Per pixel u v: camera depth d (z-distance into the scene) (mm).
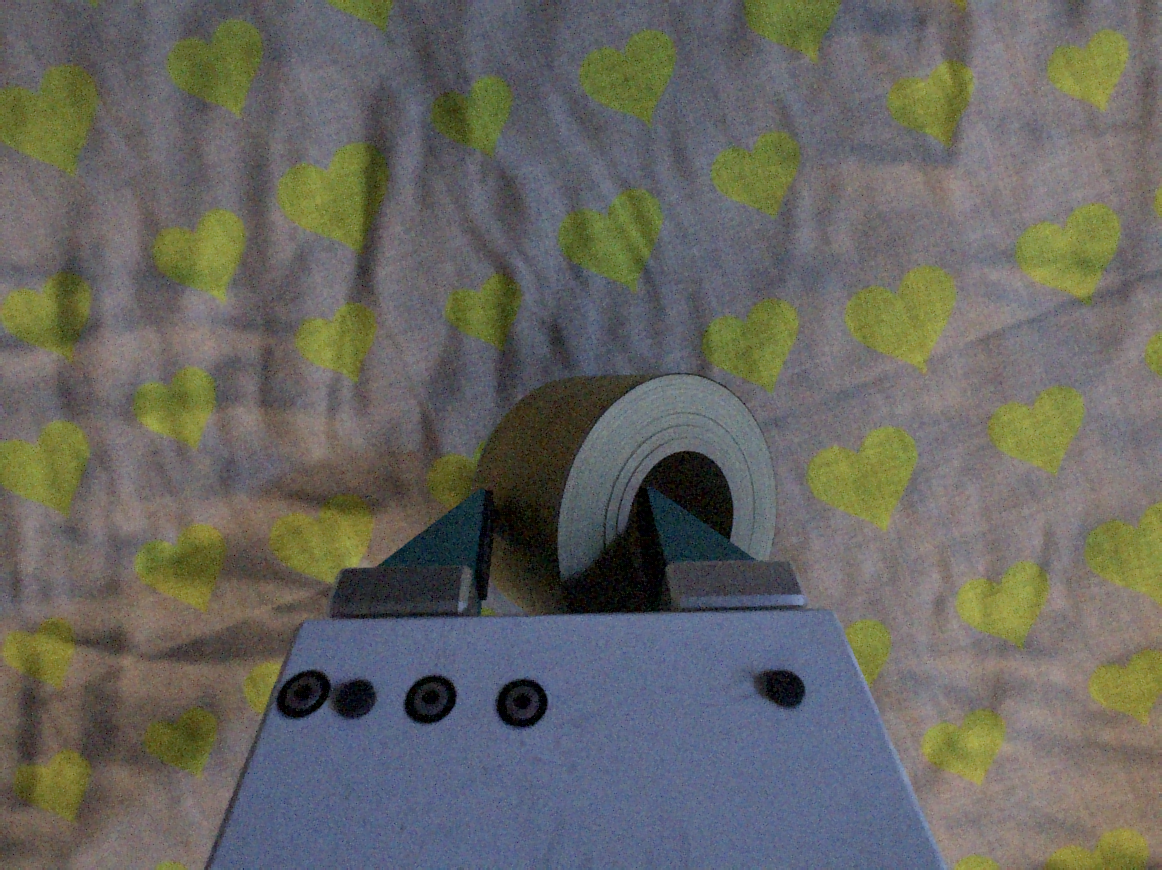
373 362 285
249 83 276
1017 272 279
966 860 300
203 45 275
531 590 165
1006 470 286
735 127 275
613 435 156
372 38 274
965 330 281
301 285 283
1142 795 297
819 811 89
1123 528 287
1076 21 270
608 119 276
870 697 104
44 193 281
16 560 294
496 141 277
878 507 288
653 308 282
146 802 303
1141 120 273
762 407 285
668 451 166
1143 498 286
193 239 282
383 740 96
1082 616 290
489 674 105
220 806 303
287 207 280
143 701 299
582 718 99
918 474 286
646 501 165
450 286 282
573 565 151
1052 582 289
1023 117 274
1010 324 281
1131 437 284
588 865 83
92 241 283
